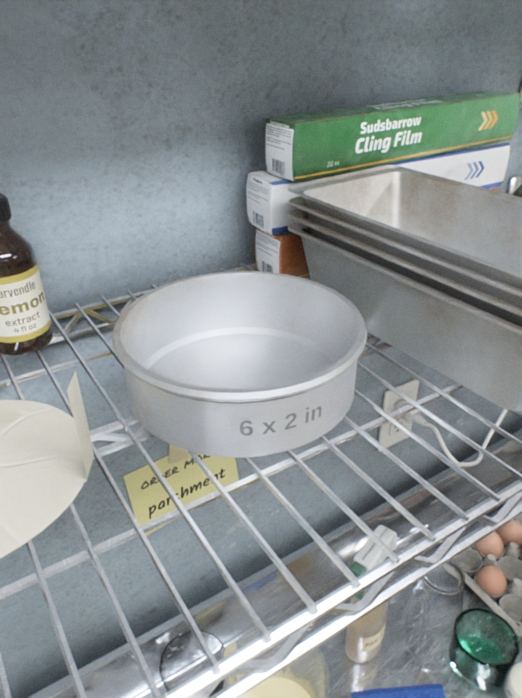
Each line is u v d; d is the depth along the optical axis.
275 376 0.405
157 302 0.413
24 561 0.618
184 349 0.437
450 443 1.022
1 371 0.508
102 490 0.633
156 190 0.512
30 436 0.352
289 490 0.822
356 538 0.899
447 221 0.487
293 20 0.511
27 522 0.292
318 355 0.428
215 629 0.795
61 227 0.481
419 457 0.984
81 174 0.471
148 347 0.417
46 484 0.316
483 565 0.904
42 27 0.411
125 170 0.489
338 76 0.561
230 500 0.306
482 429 1.065
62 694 0.681
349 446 0.855
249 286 0.440
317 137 0.485
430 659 0.807
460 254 0.344
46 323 0.437
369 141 0.519
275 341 0.447
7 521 0.293
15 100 0.422
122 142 0.477
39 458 0.334
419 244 0.377
